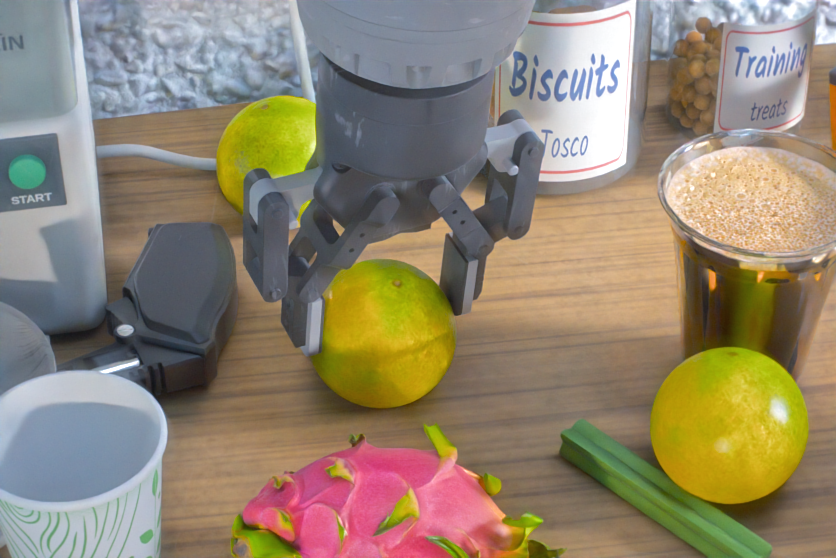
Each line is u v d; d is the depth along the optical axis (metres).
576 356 0.992
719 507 0.909
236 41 1.158
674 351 0.994
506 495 0.917
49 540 0.780
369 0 0.765
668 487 0.900
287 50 1.167
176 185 1.108
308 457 0.939
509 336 1.005
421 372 0.929
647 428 0.951
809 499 0.912
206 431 0.953
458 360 0.991
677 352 0.993
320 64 0.838
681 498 0.894
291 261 0.903
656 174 1.111
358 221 0.875
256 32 1.156
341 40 0.789
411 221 0.898
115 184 1.110
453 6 0.764
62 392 0.825
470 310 0.958
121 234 1.074
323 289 0.901
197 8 1.139
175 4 1.134
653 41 1.207
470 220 0.905
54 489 0.849
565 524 0.903
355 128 0.831
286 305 0.918
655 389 0.972
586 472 0.927
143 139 1.143
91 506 0.764
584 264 1.049
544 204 1.090
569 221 1.078
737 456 0.867
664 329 1.007
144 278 0.992
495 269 1.047
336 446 0.944
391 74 0.792
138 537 0.799
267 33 1.158
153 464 0.780
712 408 0.869
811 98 1.169
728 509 0.908
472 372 0.984
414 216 0.896
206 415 0.962
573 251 1.058
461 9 0.767
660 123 1.150
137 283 0.990
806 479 0.922
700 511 0.888
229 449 0.943
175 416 0.962
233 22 1.149
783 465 0.876
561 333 1.006
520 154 0.899
